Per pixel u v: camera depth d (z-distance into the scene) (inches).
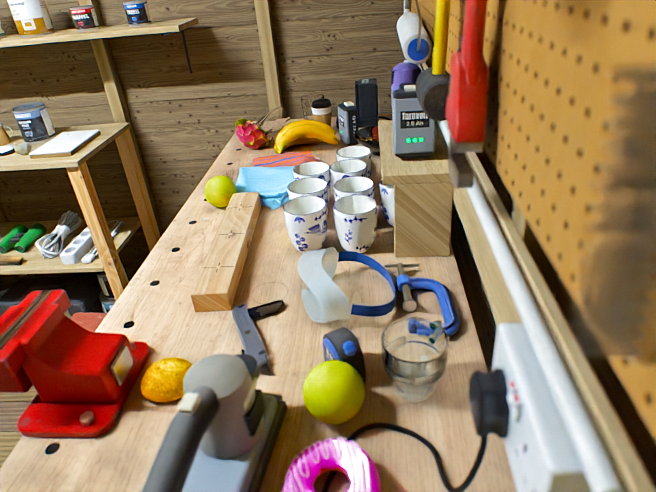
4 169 59.99
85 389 25.04
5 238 73.49
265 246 39.42
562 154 12.88
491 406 15.62
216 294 31.81
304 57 67.75
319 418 23.02
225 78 69.88
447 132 31.17
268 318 31.51
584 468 11.27
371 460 20.77
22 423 24.76
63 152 60.56
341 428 23.78
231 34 66.71
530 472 13.58
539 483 12.82
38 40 59.24
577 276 12.20
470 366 26.61
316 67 68.36
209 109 72.38
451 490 19.93
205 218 44.59
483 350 35.92
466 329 29.18
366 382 26.21
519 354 15.40
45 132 66.89
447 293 31.36
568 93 12.32
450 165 21.94
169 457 16.85
